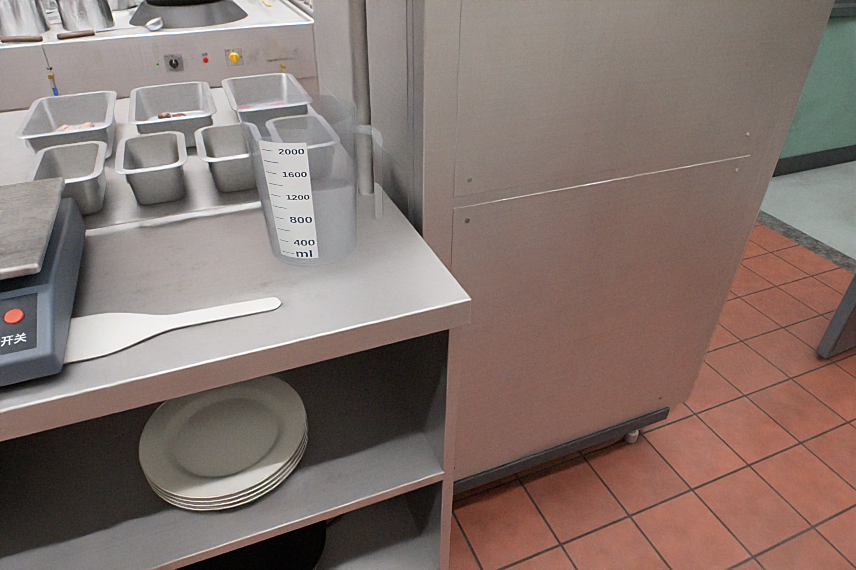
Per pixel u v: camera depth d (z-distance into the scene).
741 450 1.560
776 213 2.744
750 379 1.792
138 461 0.919
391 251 0.791
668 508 1.412
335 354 0.664
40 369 0.557
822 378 1.795
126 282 0.726
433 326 0.700
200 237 0.822
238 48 2.456
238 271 0.748
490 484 1.471
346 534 1.160
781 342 1.943
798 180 3.073
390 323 0.671
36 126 1.093
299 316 0.669
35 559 0.778
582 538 1.346
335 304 0.689
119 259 0.772
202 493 0.810
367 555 1.123
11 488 0.873
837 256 2.415
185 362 0.602
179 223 0.857
